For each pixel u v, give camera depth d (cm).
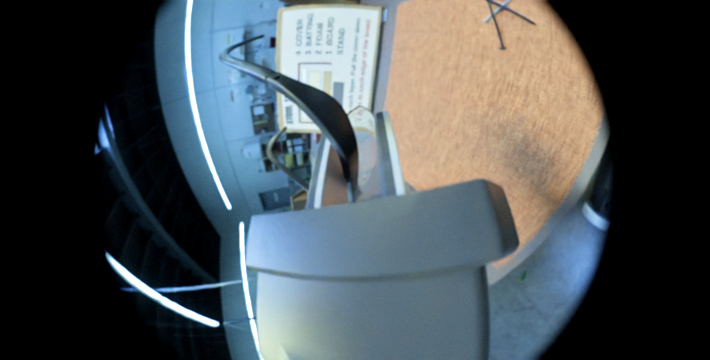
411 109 38.8
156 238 205.5
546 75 10.8
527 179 17.9
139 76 142.3
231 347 246.2
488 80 20.1
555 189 13.4
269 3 250.8
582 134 8.1
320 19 36.8
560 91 9.7
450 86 27.4
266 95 401.6
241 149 448.4
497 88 19.2
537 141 15.4
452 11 19.5
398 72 38.9
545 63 10.2
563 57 7.0
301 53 43.2
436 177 36.5
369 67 46.1
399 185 6.2
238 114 390.2
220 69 296.3
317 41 41.1
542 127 14.1
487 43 17.3
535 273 57.3
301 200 90.3
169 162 313.7
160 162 286.7
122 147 127.9
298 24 37.3
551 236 50.8
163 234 212.4
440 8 21.2
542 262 54.1
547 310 39.6
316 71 46.9
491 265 24.9
